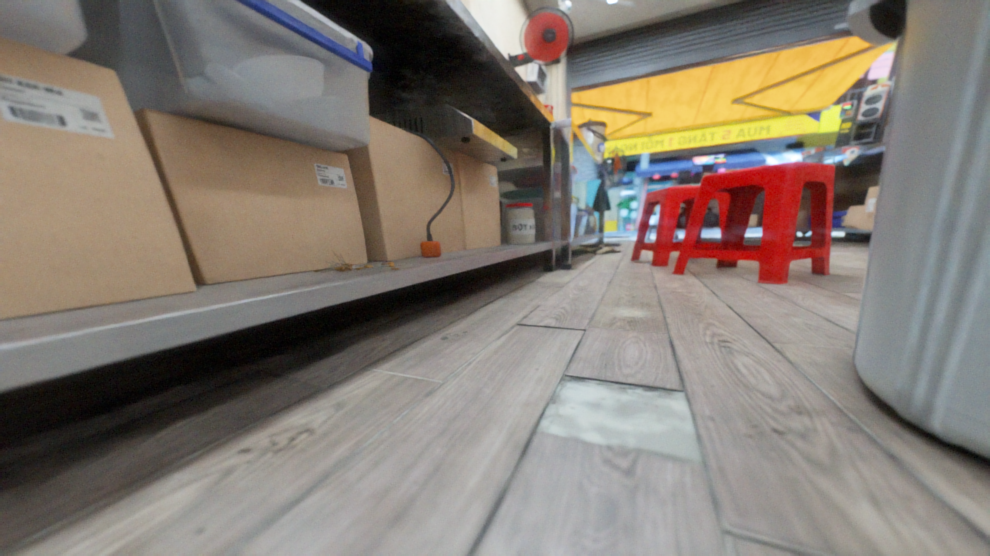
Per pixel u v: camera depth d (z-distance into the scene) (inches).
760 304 28.63
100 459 11.27
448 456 10.73
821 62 134.47
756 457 10.13
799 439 10.88
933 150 9.48
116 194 12.12
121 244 12.33
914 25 10.34
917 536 7.44
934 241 9.51
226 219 17.16
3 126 9.89
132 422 13.52
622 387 15.09
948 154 8.94
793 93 154.89
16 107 10.04
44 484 10.18
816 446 10.51
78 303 11.51
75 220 11.27
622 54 136.90
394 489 9.43
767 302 29.23
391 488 9.47
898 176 10.91
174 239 13.74
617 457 10.37
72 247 11.26
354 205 24.48
